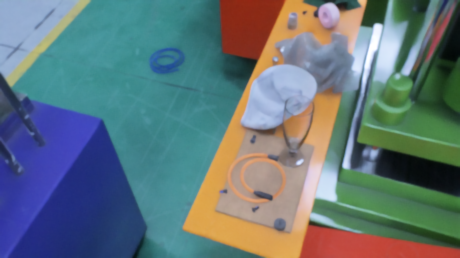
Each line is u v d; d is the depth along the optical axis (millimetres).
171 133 2222
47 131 1214
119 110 2340
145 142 2192
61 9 2957
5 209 1061
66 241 1212
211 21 2798
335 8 1240
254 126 1025
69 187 1158
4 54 2682
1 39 2778
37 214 1054
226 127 2231
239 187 950
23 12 2955
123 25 2813
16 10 2974
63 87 2472
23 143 1191
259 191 923
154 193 2000
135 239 1701
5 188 1100
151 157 2131
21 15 2934
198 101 2355
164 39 2704
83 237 1299
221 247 1819
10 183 1109
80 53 2655
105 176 1336
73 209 1205
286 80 1116
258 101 1028
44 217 1083
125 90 2434
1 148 1029
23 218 1043
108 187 1373
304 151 1003
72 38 2752
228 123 2247
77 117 1243
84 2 2996
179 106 2338
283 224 875
